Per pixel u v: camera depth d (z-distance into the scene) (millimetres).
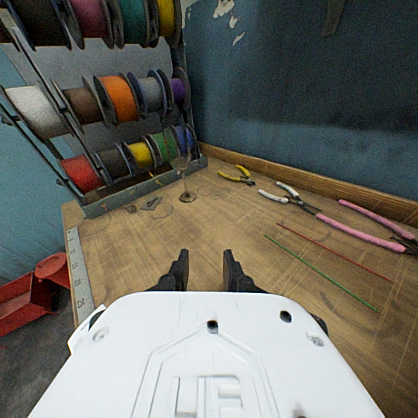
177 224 385
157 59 532
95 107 367
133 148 476
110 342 54
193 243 335
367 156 322
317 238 312
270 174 497
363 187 339
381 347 187
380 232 307
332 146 358
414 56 231
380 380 168
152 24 367
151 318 62
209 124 627
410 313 208
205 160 593
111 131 552
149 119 610
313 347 52
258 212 387
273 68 371
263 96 419
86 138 519
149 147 486
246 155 537
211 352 51
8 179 823
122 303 71
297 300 233
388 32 237
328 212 362
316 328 59
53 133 349
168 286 101
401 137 277
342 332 201
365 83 278
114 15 324
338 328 204
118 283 284
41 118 317
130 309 67
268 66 377
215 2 396
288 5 303
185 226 377
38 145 830
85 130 507
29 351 900
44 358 868
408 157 282
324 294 236
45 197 957
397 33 232
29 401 749
